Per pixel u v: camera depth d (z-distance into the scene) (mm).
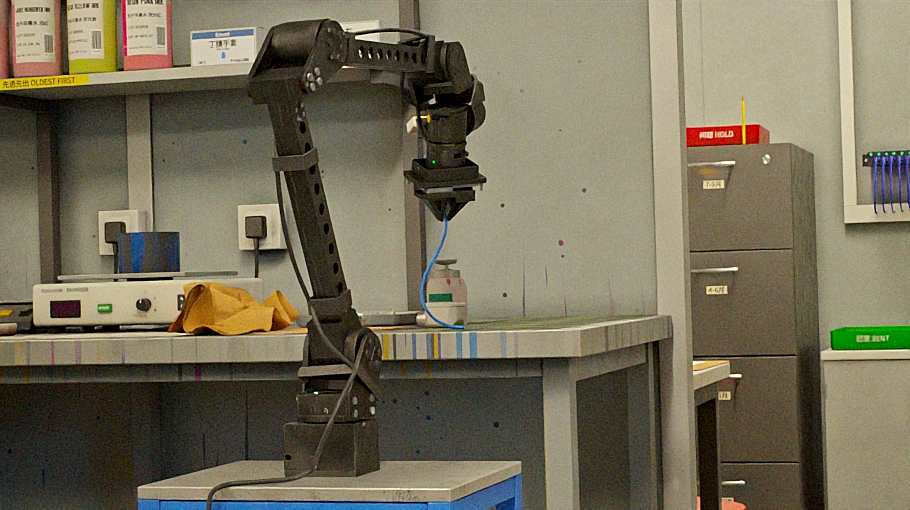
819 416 5994
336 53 2324
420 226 3386
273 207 3479
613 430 3331
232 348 2774
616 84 3329
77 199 3646
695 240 5556
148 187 3594
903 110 6001
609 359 2951
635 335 2977
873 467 5521
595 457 3341
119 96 3619
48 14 3404
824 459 6076
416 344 2689
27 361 2875
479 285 3405
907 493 5492
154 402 3521
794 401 5470
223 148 3554
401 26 3395
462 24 3414
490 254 3398
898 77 6005
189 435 3576
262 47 2316
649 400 3224
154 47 3333
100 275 3180
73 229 3649
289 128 2277
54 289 3184
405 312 3241
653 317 3129
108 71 3381
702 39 6192
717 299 5537
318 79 2274
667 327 3238
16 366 2943
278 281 3521
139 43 3330
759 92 6137
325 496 2215
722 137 5576
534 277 3374
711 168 5541
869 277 6033
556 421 2679
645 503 3225
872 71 6029
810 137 6088
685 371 3287
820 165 6079
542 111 3369
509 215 3388
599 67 3338
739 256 5517
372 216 3466
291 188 2313
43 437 3669
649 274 3312
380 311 3461
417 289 3386
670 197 3294
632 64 3320
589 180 3344
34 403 3675
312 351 2388
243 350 2768
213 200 3561
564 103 3357
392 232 3454
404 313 3060
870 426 5523
